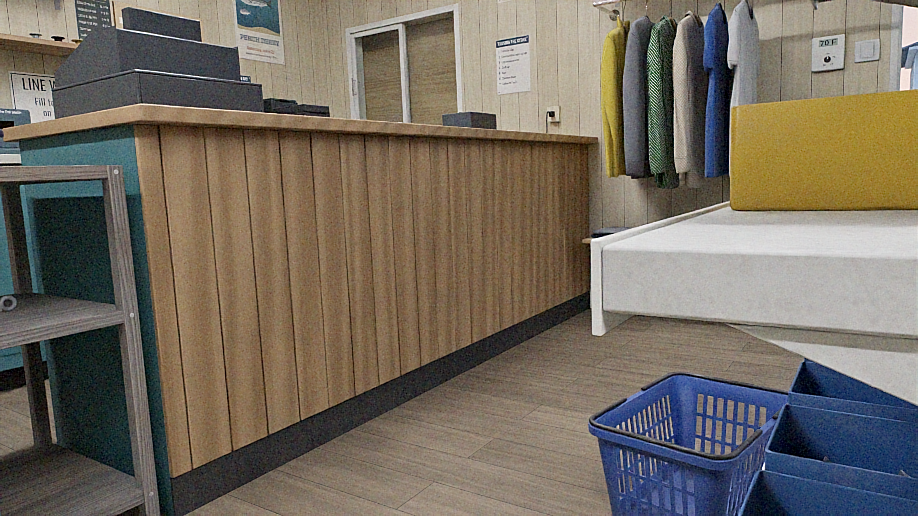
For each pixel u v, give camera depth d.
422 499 1.482
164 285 1.390
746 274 0.203
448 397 2.160
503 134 2.489
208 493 1.508
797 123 0.342
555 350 2.673
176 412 1.424
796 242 0.213
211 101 1.599
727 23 2.749
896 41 2.580
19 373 2.491
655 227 0.285
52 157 1.544
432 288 2.225
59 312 1.325
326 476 1.619
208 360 1.488
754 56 2.752
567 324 3.119
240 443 1.572
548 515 1.390
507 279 2.672
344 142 1.837
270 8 3.927
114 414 1.536
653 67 2.633
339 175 1.825
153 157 1.358
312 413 1.770
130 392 1.348
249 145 1.563
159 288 1.380
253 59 3.836
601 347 2.689
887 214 0.304
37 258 1.659
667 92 2.735
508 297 2.685
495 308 2.597
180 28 1.668
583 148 3.298
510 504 1.443
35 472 1.486
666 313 0.219
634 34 2.676
